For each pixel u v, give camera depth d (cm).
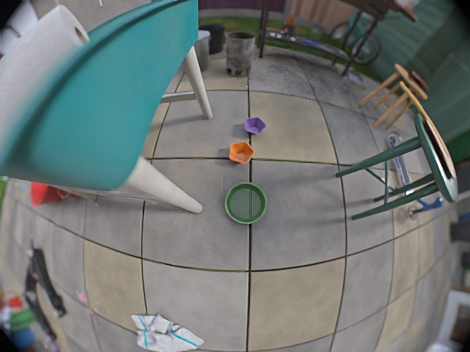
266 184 57.1
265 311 41.0
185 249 48.2
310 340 34.3
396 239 49.0
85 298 32.4
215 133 63.4
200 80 42.5
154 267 44.7
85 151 6.9
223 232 50.9
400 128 79.1
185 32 18.2
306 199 55.7
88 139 6.7
